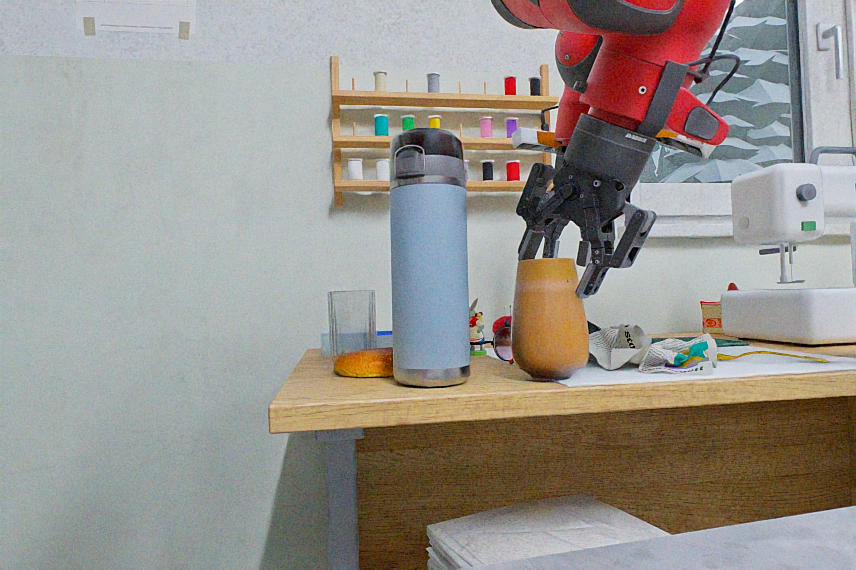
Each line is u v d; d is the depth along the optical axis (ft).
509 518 2.175
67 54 3.307
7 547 3.176
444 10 3.682
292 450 3.441
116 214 3.322
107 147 3.326
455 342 1.762
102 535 3.256
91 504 3.252
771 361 2.129
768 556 0.721
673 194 4.301
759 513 3.192
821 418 3.275
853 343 2.728
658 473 3.101
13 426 3.200
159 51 3.390
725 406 3.179
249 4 3.483
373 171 3.574
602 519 2.139
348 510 2.378
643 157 1.651
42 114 3.275
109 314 3.299
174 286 3.361
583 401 1.697
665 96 1.520
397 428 2.880
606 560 0.723
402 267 1.778
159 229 3.358
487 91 3.711
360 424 1.589
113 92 3.341
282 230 3.472
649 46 1.500
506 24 3.747
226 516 3.368
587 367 2.110
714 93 1.906
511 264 3.701
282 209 3.476
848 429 3.303
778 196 2.726
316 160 3.519
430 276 1.743
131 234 3.332
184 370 3.356
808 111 4.548
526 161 3.740
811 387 1.823
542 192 1.946
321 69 3.542
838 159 4.545
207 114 3.423
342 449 2.382
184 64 3.410
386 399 1.606
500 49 3.735
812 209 2.727
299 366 2.444
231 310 3.409
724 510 3.158
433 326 1.739
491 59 3.723
